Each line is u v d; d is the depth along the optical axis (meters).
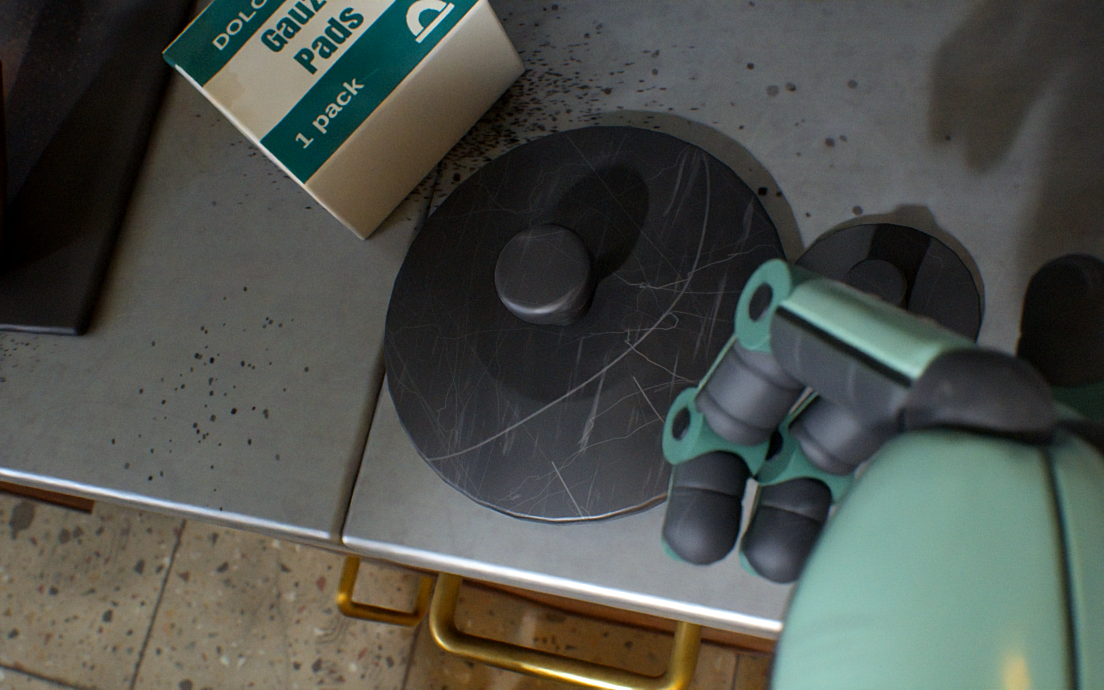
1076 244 0.263
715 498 0.145
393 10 0.313
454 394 0.288
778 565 0.146
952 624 0.086
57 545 1.447
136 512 1.424
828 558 0.094
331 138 0.303
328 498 0.306
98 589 1.400
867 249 0.274
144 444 0.335
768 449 0.154
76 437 0.345
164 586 1.368
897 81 0.295
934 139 0.285
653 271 0.279
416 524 0.294
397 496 0.299
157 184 0.374
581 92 0.329
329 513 0.304
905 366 0.107
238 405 0.329
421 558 0.291
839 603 0.090
